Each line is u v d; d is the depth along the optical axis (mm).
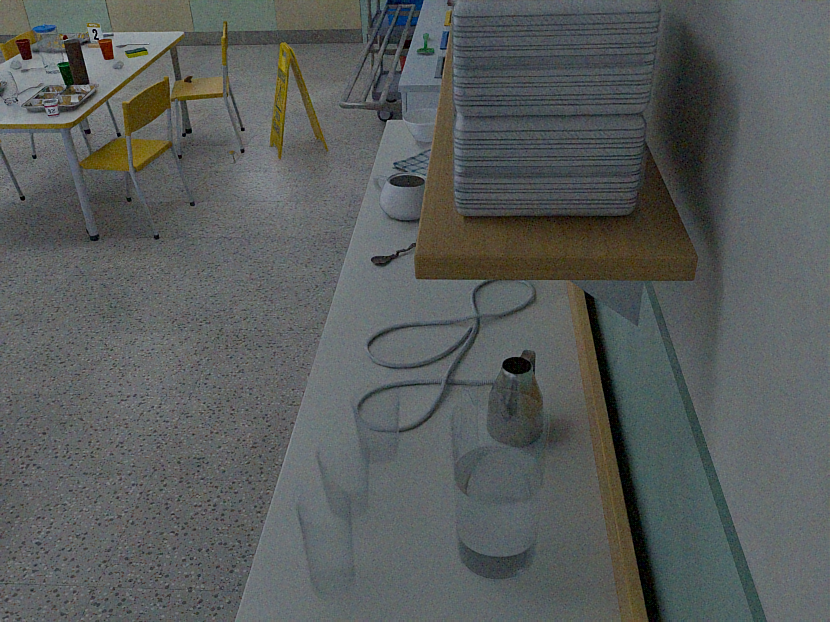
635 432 1086
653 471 972
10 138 5137
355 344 1457
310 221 3969
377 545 1064
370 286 1628
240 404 2782
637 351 1077
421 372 1379
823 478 492
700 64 780
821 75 501
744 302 642
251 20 6754
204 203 4195
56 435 2683
